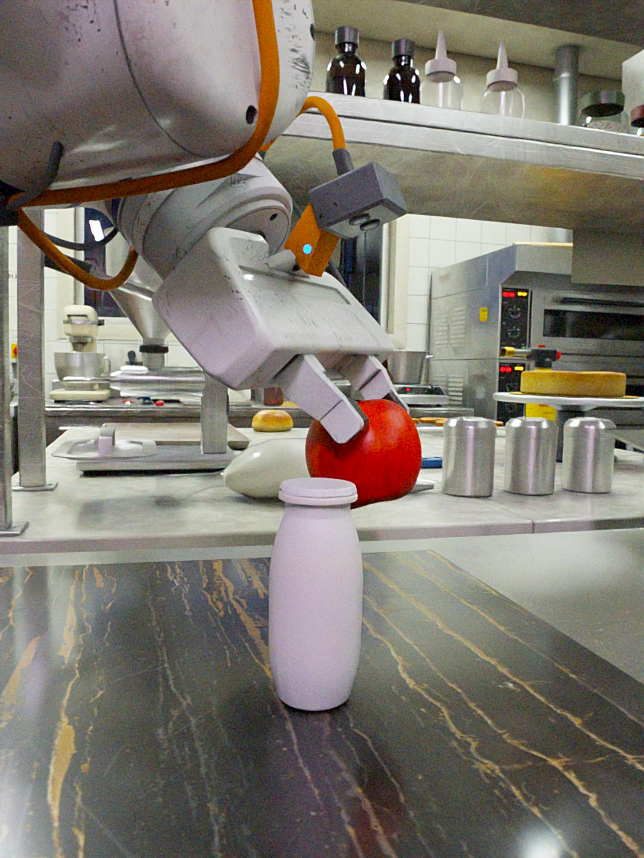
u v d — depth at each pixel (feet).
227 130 0.788
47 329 10.533
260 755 0.906
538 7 3.122
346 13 10.470
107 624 1.357
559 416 4.320
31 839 0.721
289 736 0.957
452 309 11.096
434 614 1.460
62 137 0.852
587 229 3.428
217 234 1.091
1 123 0.872
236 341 1.039
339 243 3.174
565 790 0.835
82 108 0.793
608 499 2.916
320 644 0.996
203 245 1.077
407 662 1.214
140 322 3.426
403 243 11.774
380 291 12.143
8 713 0.991
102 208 1.355
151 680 1.118
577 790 0.835
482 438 2.871
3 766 0.855
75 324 9.151
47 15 0.713
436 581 1.693
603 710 1.042
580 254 3.483
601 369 10.139
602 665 1.209
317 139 2.200
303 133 2.183
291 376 1.167
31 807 0.776
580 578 1.770
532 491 2.966
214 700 1.057
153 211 1.276
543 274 10.192
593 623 1.446
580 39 11.008
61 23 0.719
